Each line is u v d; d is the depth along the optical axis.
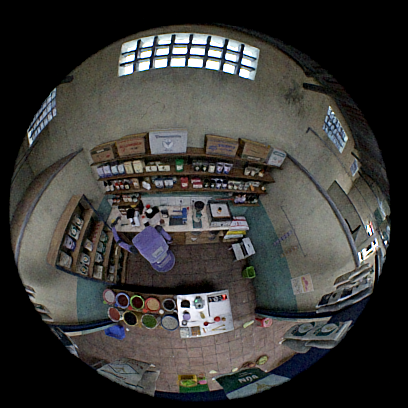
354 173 1.494
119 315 1.062
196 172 1.453
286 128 1.087
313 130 0.964
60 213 0.687
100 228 1.380
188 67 0.504
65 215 0.715
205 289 2.078
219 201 2.155
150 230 1.567
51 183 0.490
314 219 0.938
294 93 0.571
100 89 0.398
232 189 1.776
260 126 1.133
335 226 0.623
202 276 2.257
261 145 1.209
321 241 0.803
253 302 1.892
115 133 0.987
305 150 1.337
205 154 1.231
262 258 1.988
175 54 0.329
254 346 1.099
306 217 1.069
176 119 1.045
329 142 1.017
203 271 2.330
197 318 1.125
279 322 1.443
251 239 2.450
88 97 0.388
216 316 1.158
